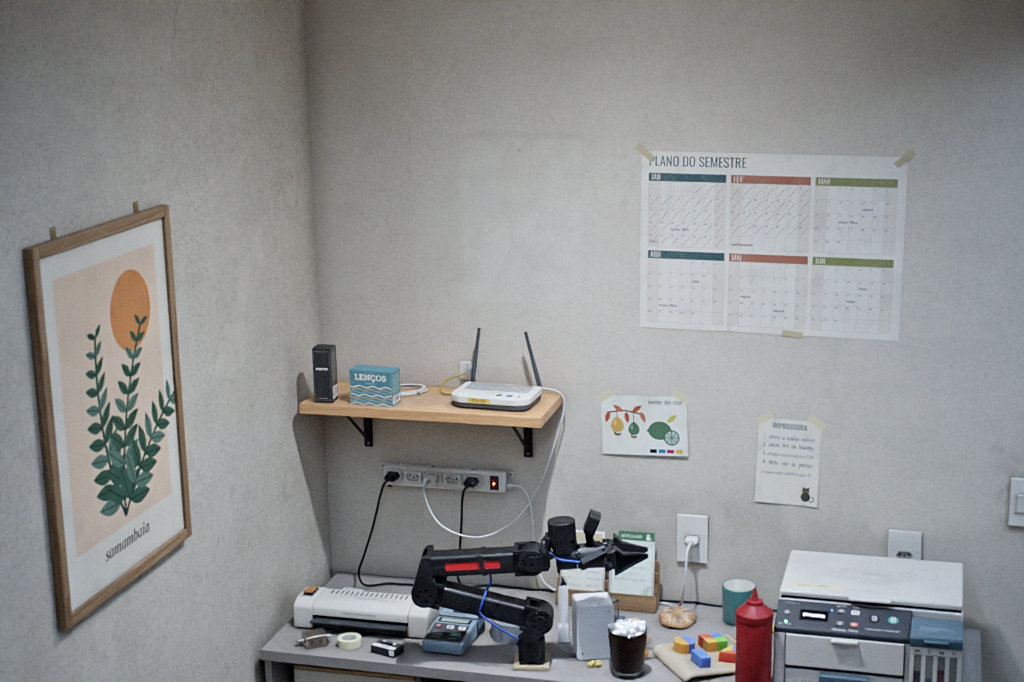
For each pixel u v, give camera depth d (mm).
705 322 3743
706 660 3518
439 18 3744
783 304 3682
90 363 2922
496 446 3964
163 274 3178
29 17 2701
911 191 3545
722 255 3694
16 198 2689
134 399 3087
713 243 3693
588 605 3590
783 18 3531
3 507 2695
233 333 3533
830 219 3607
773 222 3644
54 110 2790
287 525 3877
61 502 2834
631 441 3860
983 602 3722
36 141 2739
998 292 3545
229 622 3583
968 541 3697
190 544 3377
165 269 3184
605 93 3679
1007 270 3529
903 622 3399
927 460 3678
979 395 3611
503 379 3917
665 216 3709
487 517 4017
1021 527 3656
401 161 3854
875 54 3496
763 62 3566
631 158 3699
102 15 2931
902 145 3527
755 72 3576
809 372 3705
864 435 3705
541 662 3572
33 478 2780
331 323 4007
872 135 3539
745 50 3570
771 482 3790
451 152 3815
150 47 3110
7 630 2724
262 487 3723
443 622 3727
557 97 3712
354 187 3903
